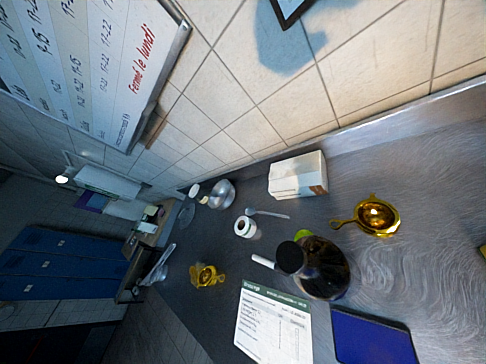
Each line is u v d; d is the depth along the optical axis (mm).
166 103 432
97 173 1116
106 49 327
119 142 689
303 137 436
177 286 676
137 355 2033
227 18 246
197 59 310
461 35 210
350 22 221
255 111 392
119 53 328
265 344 333
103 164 1032
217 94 372
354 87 295
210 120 454
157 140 616
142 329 2247
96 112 529
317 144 410
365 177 355
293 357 291
